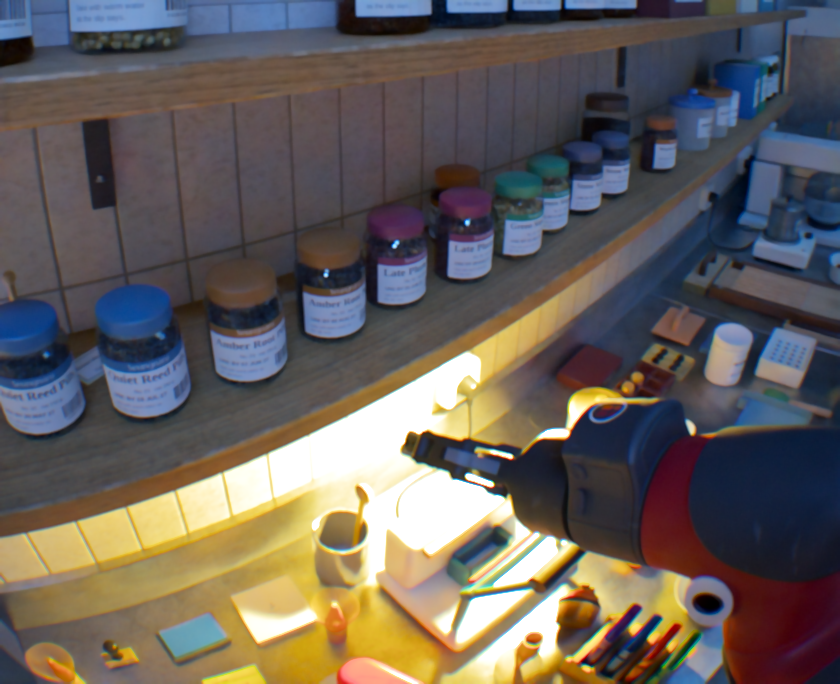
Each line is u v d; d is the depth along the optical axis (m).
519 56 0.485
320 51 0.358
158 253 0.523
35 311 0.344
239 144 0.569
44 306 0.352
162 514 0.533
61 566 0.448
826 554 0.101
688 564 0.158
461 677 0.383
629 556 0.191
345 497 0.689
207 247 0.555
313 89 0.357
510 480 0.278
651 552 0.179
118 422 0.352
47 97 0.260
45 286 0.455
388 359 0.449
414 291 0.527
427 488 0.747
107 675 0.345
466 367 0.812
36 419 0.311
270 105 0.588
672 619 0.391
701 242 1.534
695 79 1.363
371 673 0.377
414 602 0.498
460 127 0.771
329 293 0.462
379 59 0.387
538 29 0.519
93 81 0.274
